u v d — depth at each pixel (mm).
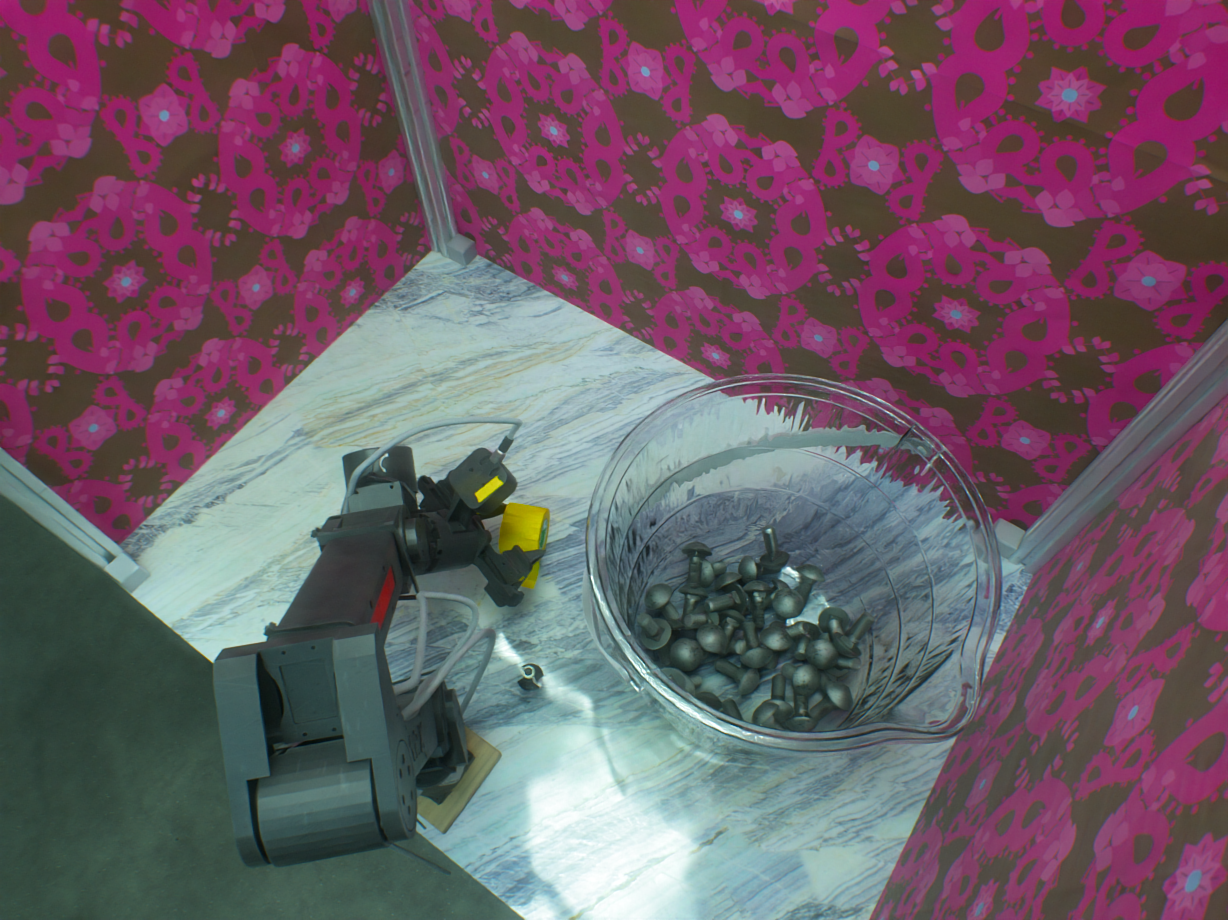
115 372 822
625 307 1036
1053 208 615
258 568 922
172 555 932
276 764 445
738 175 772
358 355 1068
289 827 429
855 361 863
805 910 743
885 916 694
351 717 437
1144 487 681
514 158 949
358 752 436
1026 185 615
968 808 646
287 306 977
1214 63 489
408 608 895
